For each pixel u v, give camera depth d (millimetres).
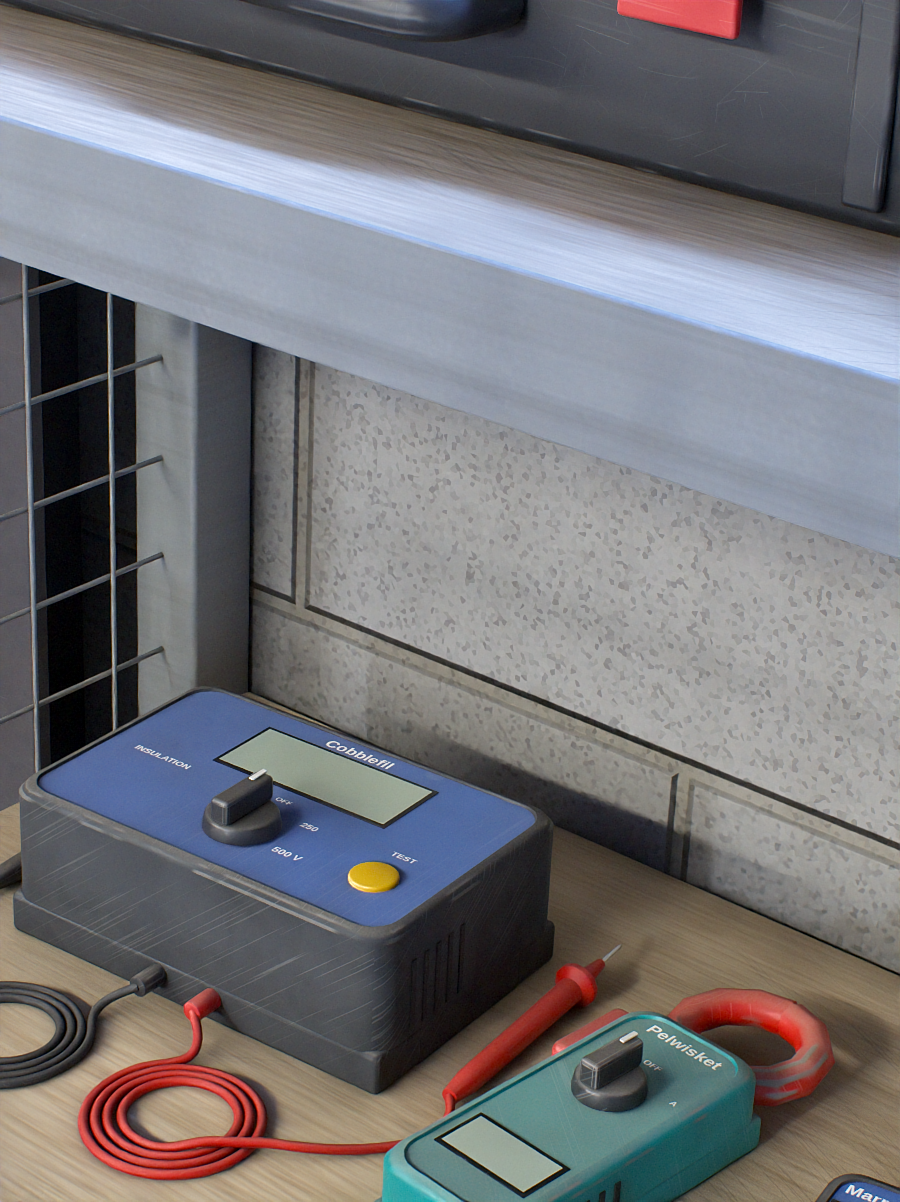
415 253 679
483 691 1227
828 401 613
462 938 1040
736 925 1144
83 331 1326
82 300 1320
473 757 1244
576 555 1165
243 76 825
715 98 718
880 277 673
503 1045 1036
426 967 1023
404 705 1263
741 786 1146
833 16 685
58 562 1369
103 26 862
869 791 1103
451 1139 942
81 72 822
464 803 1091
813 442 619
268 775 1066
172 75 823
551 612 1185
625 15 712
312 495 1259
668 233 699
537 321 660
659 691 1159
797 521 629
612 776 1192
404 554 1232
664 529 1129
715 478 640
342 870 1039
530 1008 1058
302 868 1039
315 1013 1025
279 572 1290
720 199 728
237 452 1263
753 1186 983
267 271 715
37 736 1240
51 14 876
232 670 1311
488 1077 1027
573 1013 1079
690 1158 969
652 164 740
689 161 731
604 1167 932
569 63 745
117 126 769
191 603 1274
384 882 1028
